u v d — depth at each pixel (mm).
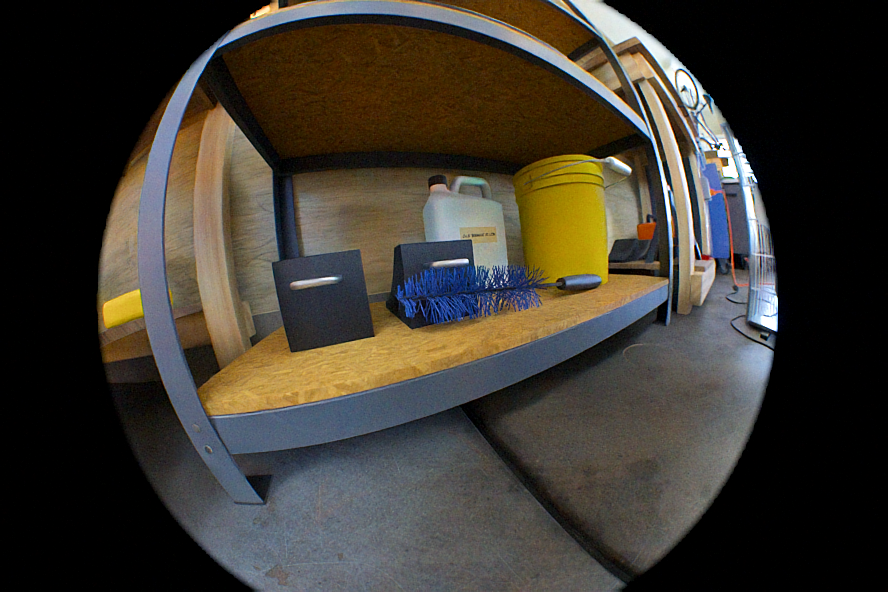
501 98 303
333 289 218
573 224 365
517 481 151
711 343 235
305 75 185
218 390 126
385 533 114
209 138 269
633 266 605
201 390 122
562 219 373
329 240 482
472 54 199
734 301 342
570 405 232
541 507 121
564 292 360
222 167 303
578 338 227
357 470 179
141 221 64
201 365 386
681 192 340
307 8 70
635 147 353
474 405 270
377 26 135
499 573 75
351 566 82
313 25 91
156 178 64
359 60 188
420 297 217
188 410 94
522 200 442
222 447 106
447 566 86
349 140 390
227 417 111
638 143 340
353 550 96
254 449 119
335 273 217
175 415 208
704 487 51
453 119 369
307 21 82
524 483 155
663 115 290
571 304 272
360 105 288
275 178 383
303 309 209
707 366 189
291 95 214
